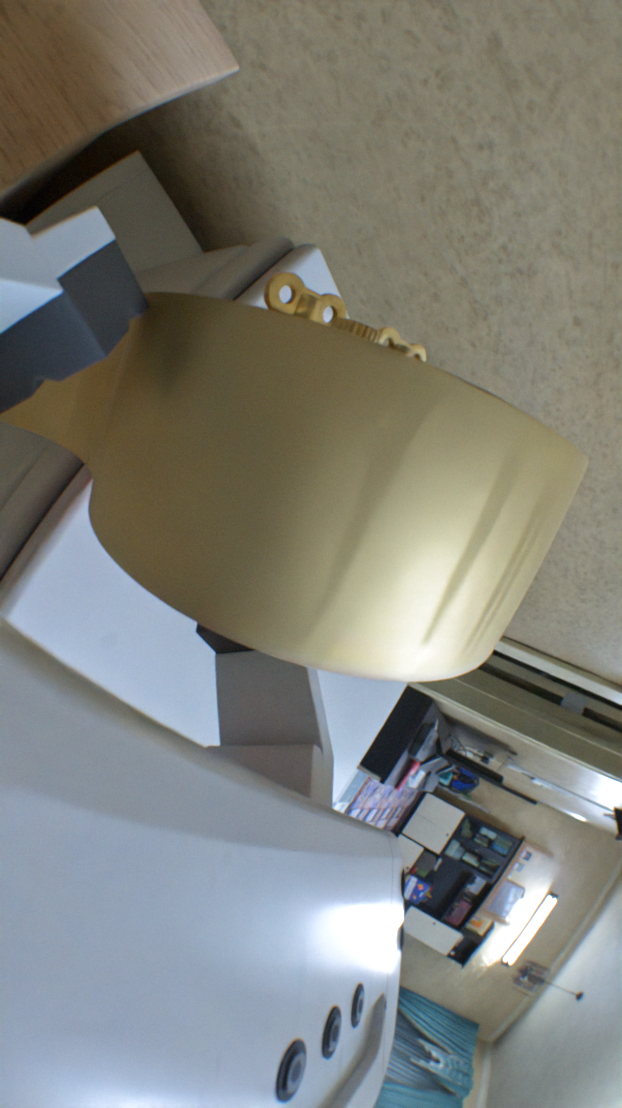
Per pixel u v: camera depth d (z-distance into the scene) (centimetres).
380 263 27.5
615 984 221.8
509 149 15.4
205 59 13.7
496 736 190.1
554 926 420.2
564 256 19.3
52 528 13.8
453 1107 187.8
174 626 19.4
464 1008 395.8
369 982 5.5
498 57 10.7
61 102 10.8
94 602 15.8
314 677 8.3
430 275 26.2
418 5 9.5
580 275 19.6
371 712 42.3
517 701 154.7
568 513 38.9
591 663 63.5
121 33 10.1
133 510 5.2
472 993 406.5
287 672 8.1
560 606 54.9
